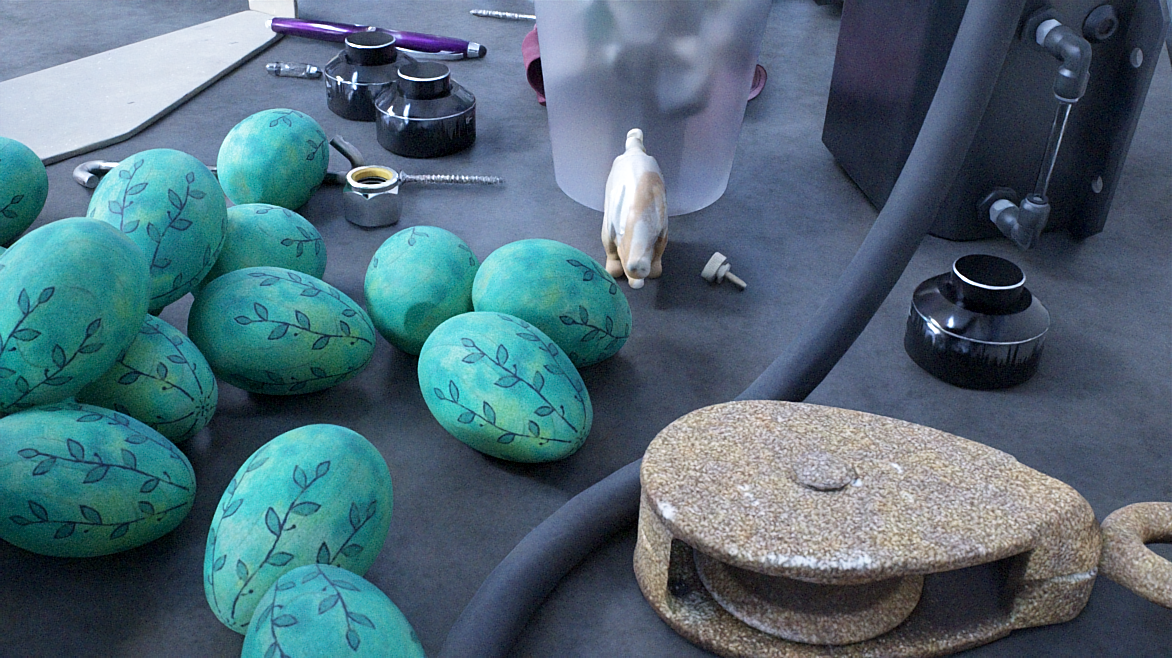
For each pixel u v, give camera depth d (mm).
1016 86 502
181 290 404
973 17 358
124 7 790
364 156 603
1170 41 904
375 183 548
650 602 342
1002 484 335
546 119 649
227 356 406
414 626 339
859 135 573
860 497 327
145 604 343
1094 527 331
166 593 347
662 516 324
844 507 324
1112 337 479
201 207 406
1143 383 452
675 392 438
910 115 524
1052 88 507
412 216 549
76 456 336
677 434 350
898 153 537
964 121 366
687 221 553
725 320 481
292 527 317
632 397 435
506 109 659
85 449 337
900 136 534
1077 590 336
